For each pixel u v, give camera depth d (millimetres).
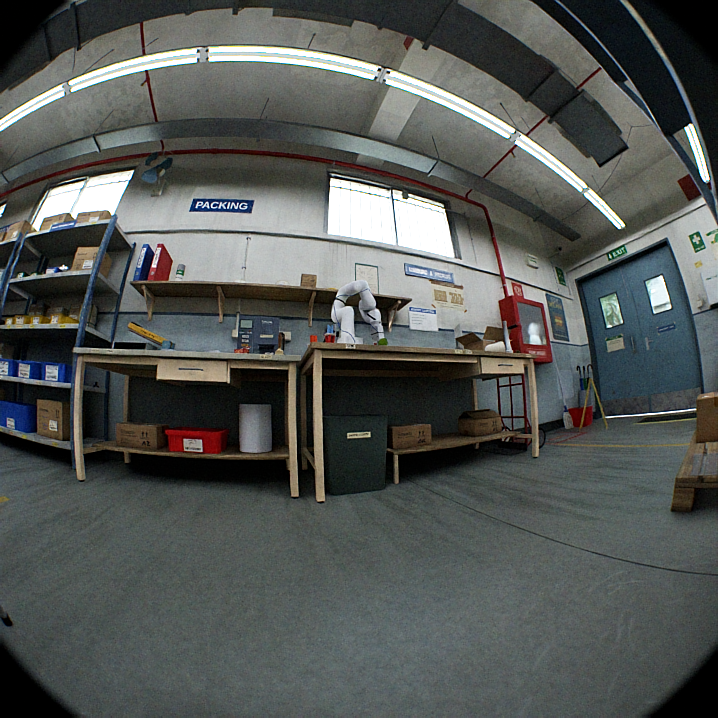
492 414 2039
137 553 498
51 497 558
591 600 286
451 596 463
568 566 444
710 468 343
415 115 2134
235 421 1833
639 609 175
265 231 2126
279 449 1656
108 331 1585
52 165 1345
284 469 1879
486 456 2022
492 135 2256
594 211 2939
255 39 1132
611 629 176
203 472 1587
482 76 1526
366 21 821
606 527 546
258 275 2083
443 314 2596
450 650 288
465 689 184
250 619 375
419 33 892
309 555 700
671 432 1248
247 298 2006
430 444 1744
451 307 2644
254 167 2246
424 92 1357
